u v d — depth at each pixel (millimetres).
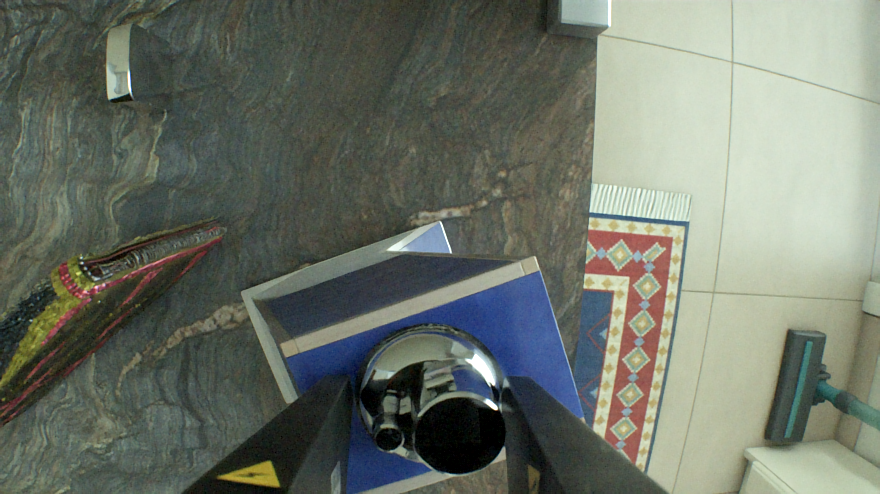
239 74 286
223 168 292
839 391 1013
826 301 1108
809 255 1091
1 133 279
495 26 290
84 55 277
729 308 1093
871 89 1053
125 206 290
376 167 296
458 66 292
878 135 1068
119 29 226
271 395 308
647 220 1051
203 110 287
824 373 1091
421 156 297
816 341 1065
